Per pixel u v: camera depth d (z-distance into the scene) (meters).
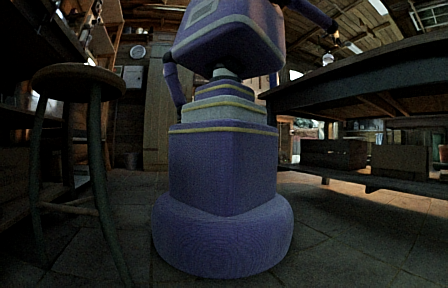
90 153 0.328
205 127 0.515
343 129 4.135
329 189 1.413
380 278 0.279
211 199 0.505
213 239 0.429
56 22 0.324
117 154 2.496
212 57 0.632
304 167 1.143
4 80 0.397
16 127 0.499
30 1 0.155
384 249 0.406
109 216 0.338
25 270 0.204
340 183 1.623
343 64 0.627
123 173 2.047
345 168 0.936
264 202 0.609
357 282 0.308
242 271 0.429
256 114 0.616
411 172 0.509
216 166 0.492
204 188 0.522
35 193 0.284
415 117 1.179
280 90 1.138
